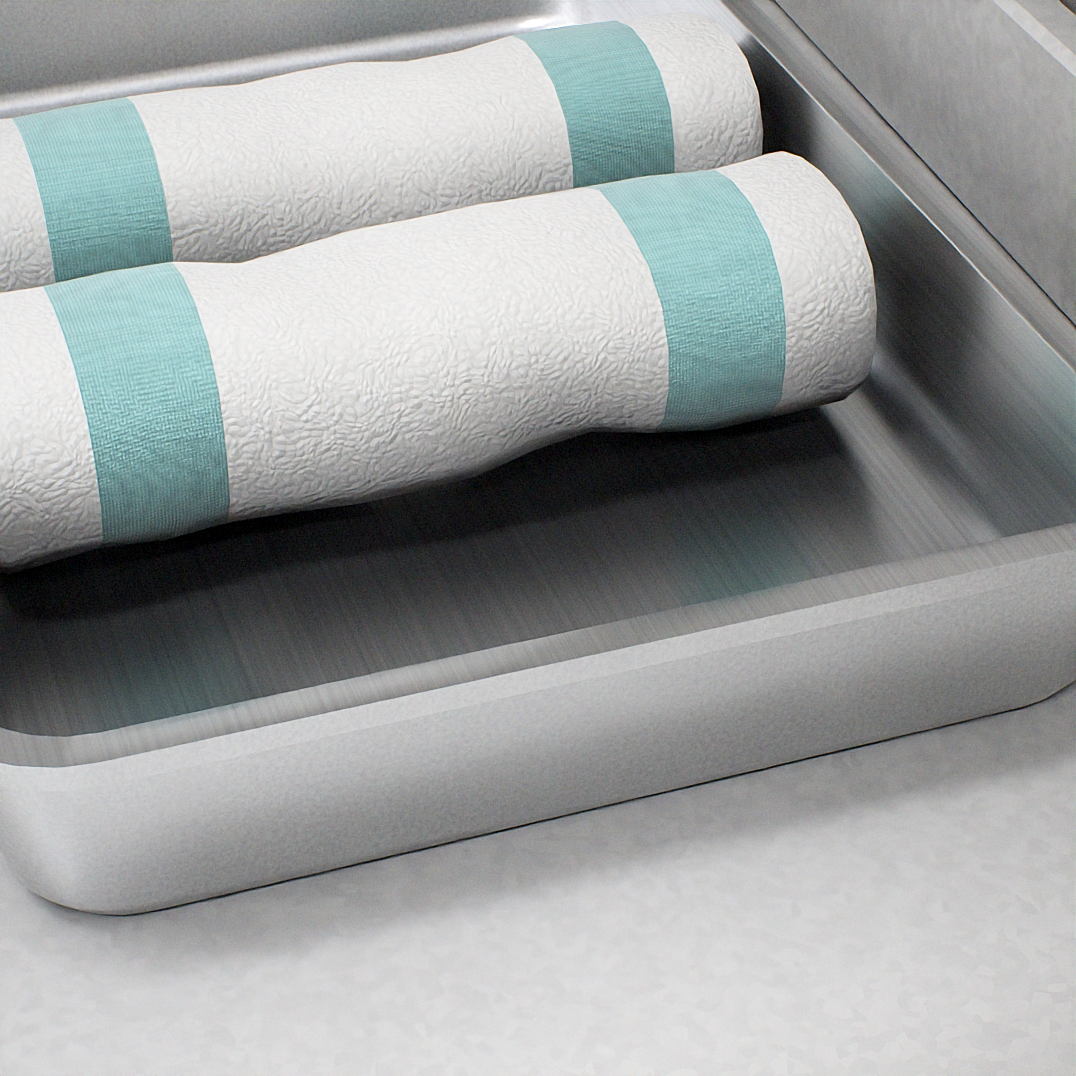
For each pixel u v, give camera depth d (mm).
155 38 566
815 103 484
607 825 383
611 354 429
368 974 358
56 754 335
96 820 348
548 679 351
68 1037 349
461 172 474
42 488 404
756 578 429
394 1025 351
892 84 553
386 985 357
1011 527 431
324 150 470
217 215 463
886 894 371
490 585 427
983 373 436
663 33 496
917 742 398
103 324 412
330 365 414
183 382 410
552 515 443
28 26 555
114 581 429
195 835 356
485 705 358
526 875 374
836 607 361
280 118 473
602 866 376
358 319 418
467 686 347
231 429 413
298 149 469
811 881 373
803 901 370
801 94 489
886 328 467
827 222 440
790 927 365
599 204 445
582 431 444
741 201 443
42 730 398
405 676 348
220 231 464
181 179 460
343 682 347
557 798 376
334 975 358
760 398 445
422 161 473
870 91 565
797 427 465
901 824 383
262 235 467
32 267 455
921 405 458
